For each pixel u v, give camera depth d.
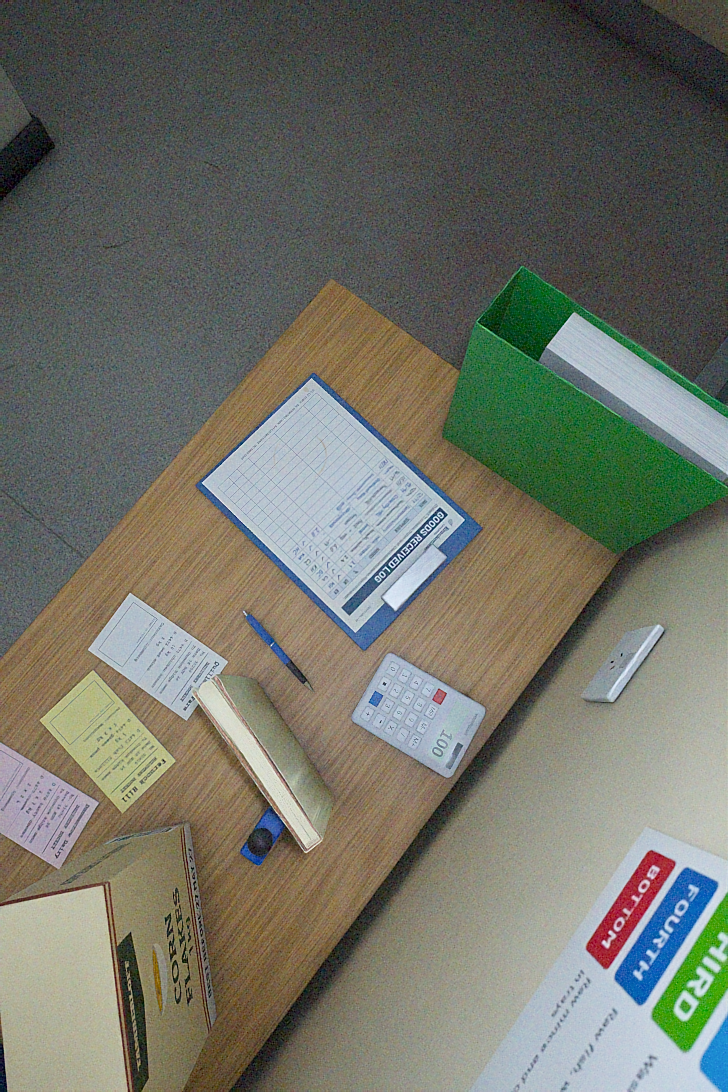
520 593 0.977
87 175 1.928
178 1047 0.731
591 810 0.534
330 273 1.875
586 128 1.951
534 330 0.794
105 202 1.914
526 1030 0.399
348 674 0.958
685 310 1.854
